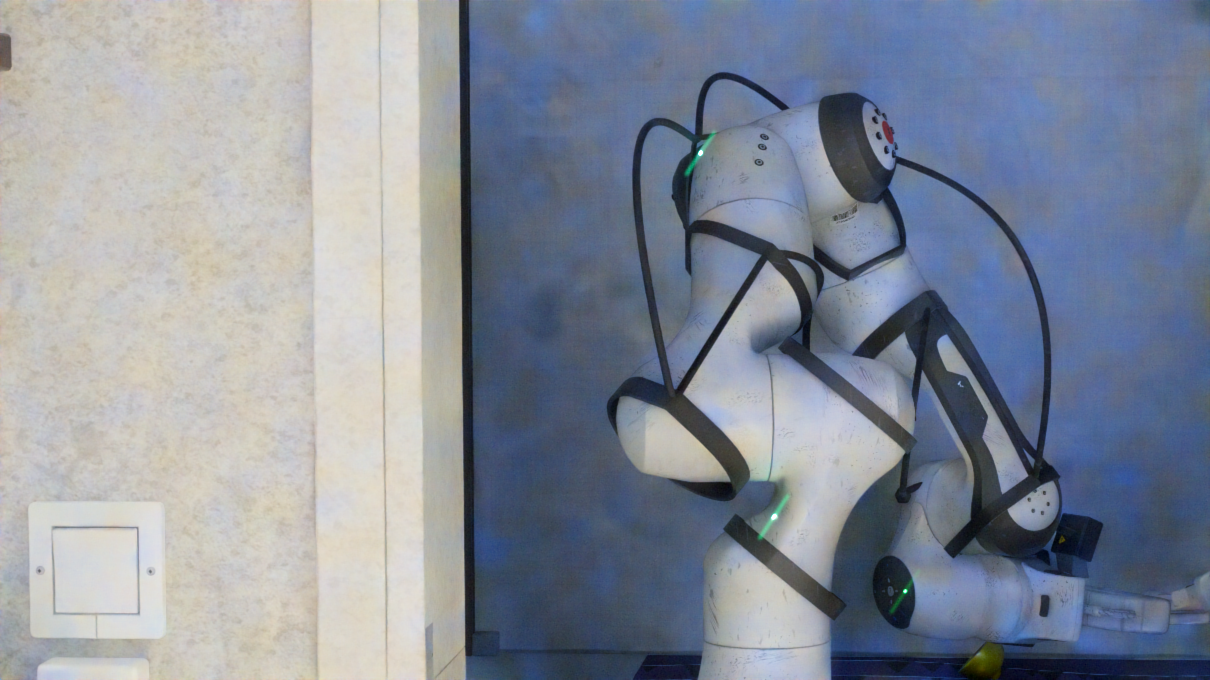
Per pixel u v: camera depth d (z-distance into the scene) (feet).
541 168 11.068
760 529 7.830
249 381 5.875
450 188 6.168
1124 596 9.046
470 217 11.061
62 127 5.889
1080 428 10.914
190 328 5.882
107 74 5.874
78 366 5.911
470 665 10.860
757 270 7.941
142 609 5.894
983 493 8.734
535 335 11.101
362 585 5.825
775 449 7.771
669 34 10.984
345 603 5.831
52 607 5.915
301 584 5.885
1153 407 10.889
